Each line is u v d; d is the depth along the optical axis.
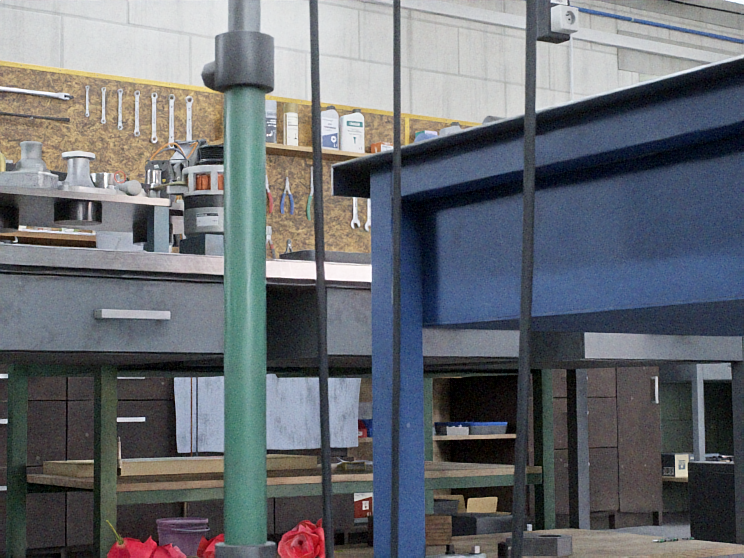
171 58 6.257
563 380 6.584
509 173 1.340
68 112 5.945
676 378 7.099
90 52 6.044
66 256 2.394
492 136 1.361
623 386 6.792
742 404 3.346
